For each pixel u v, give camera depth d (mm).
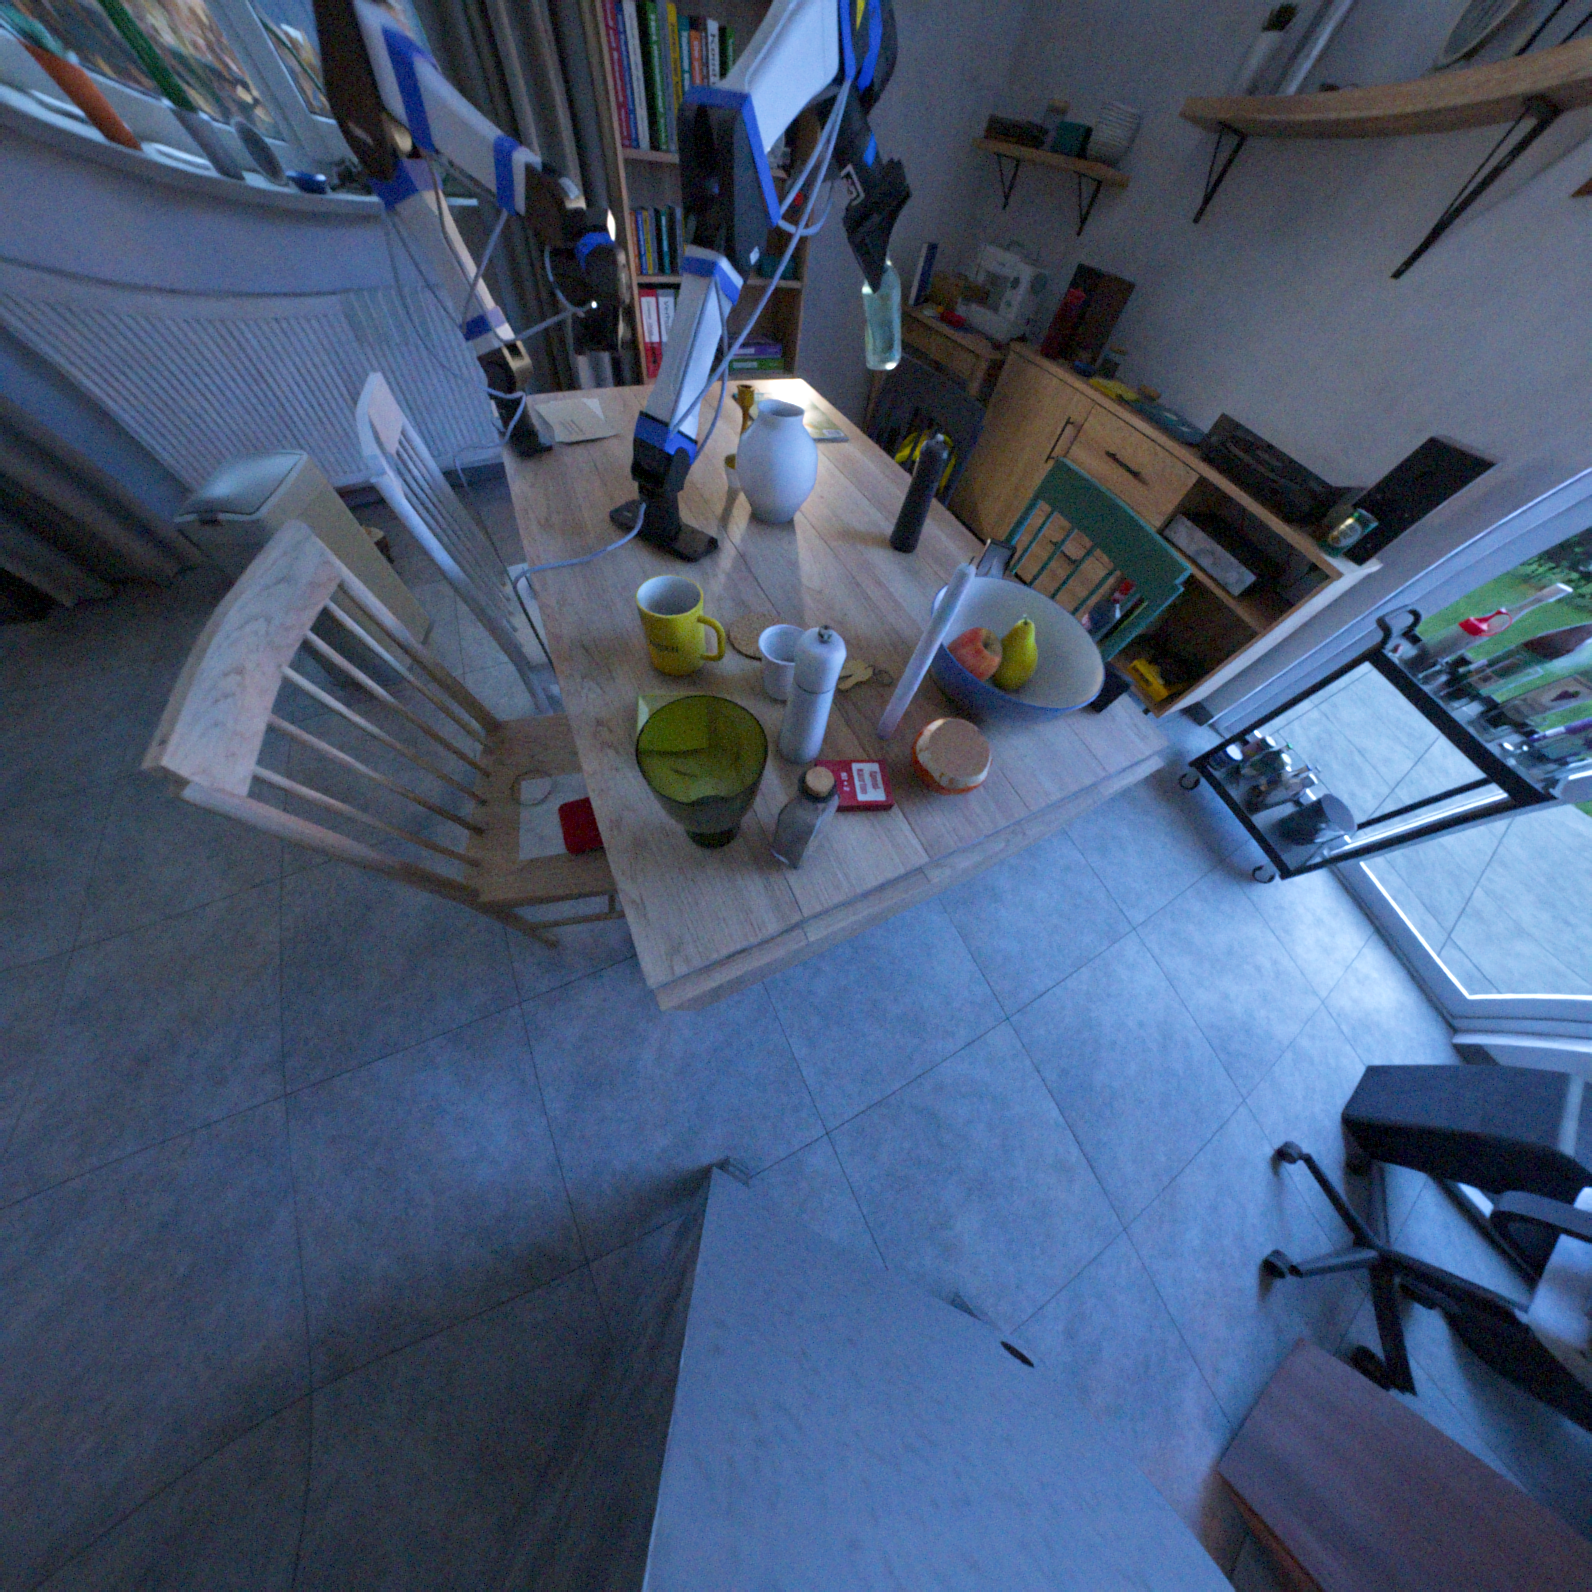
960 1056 1067
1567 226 778
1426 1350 842
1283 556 1320
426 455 747
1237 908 1374
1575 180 770
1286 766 1414
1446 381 896
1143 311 1376
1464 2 817
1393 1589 567
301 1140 801
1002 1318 820
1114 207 1304
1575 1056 1028
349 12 374
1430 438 822
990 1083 1045
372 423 559
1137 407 1296
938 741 468
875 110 1360
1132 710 632
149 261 1052
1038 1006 1147
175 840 1031
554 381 1599
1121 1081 1079
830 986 1109
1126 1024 1151
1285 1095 1099
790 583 657
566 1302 756
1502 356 839
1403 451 985
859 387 2316
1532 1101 810
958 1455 340
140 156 911
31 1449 581
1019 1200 932
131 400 1159
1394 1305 793
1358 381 1008
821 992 1099
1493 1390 829
